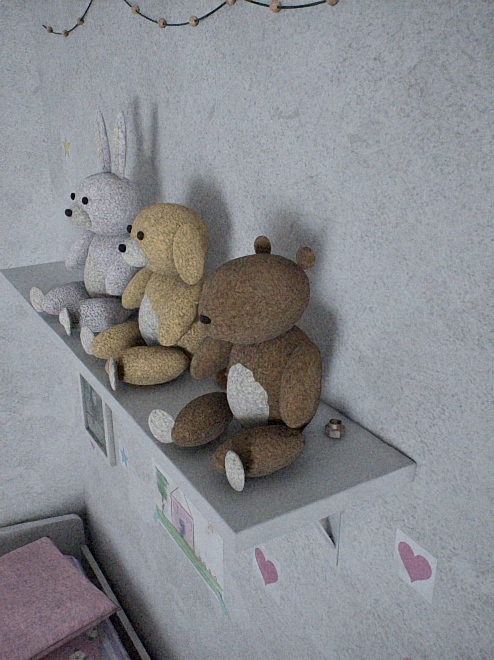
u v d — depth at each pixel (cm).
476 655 64.0
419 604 70.0
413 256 60.9
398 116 59.2
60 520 188.8
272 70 74.2
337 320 72.7
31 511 187.9
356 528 77.2
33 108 153.9
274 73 74.0
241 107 81.2
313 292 75.6
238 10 77.8
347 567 80.4
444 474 62.9
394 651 75.5
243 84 79.8
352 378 72.4
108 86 117.2
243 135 82.0
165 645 152.6
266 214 81.0
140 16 100.6
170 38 93.7
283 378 61.4
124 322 88.4
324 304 74.2
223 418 67.8
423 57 55.6
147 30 99.5
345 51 63.5
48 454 184.8
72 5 124.8
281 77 73.0
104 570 190.7
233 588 112.1
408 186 59.8
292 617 95.4
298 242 76.3
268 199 79.9
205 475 63.5
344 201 67.8
